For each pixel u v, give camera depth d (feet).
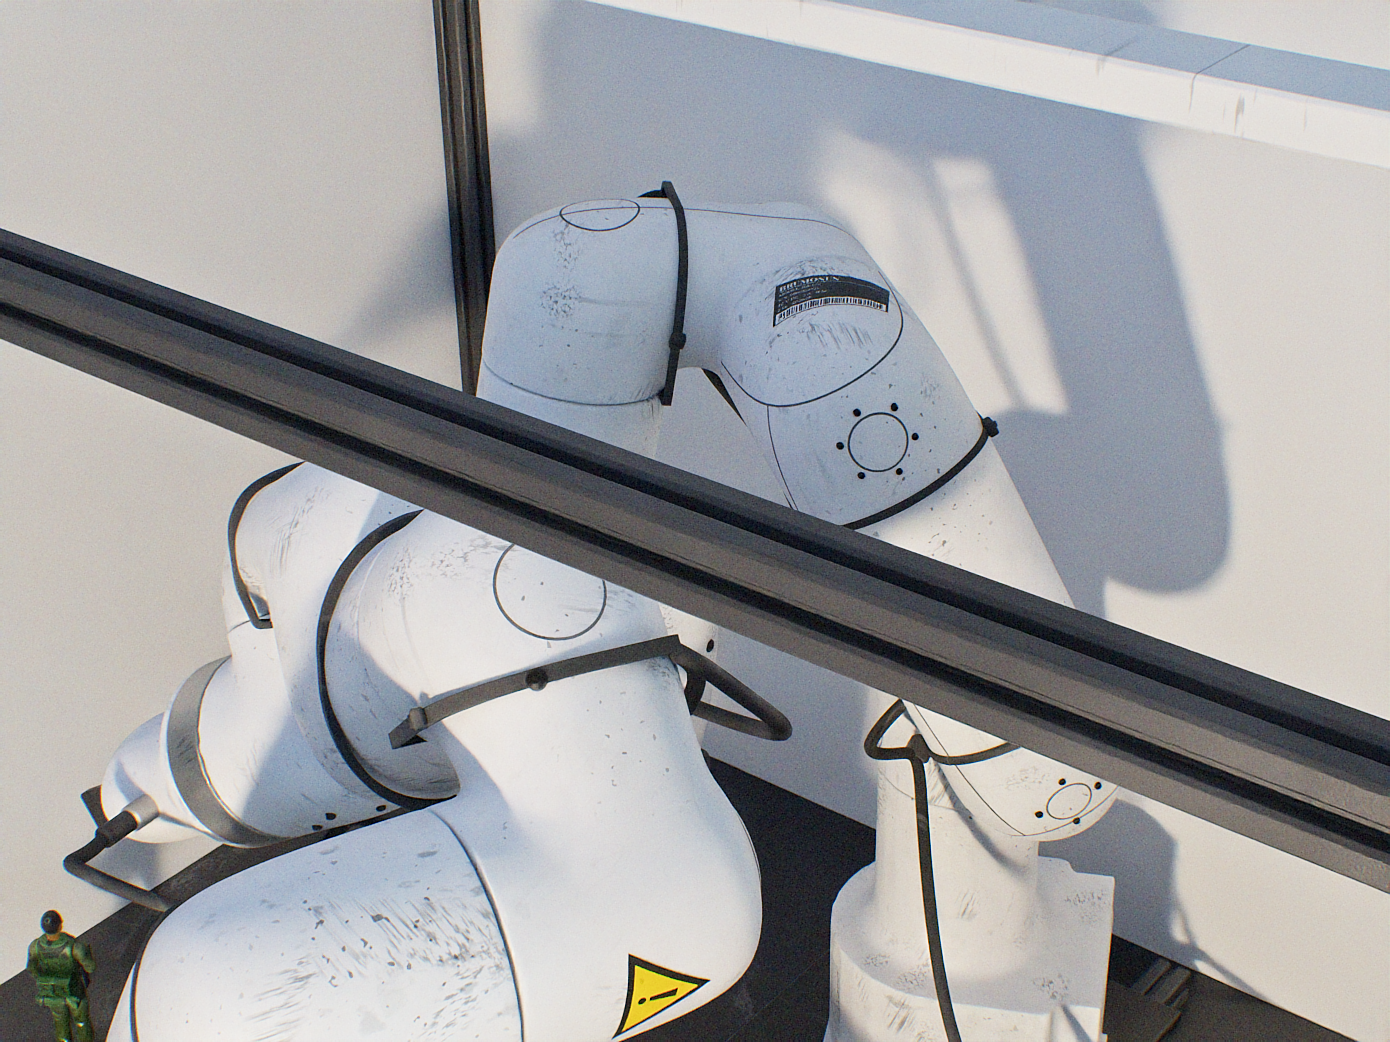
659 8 2.380
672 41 3.994
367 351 4.391
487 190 4.431
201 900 1.964
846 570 1.361
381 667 2.141
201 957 1.898
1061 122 3.552
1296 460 3.528
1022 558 2.869
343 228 4.240
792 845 4.441
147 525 4.070
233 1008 1.868
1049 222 3.642
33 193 3.658
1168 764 1.248
